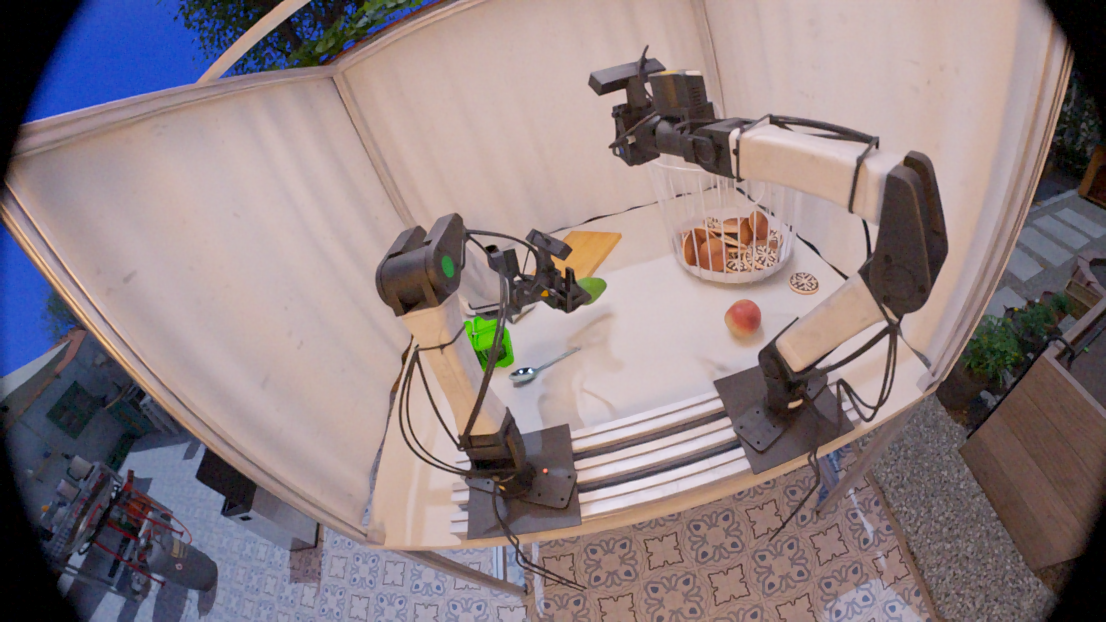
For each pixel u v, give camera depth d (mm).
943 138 313
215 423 336
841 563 783
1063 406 344
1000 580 395
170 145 315
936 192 186
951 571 533
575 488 531
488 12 831
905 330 531
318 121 785
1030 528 387
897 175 174
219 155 443
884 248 214
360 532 551
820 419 413
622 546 1146
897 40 300
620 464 547
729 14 729
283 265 618
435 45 880
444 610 1069
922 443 922
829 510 914
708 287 859
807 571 823
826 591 737
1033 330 735
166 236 326
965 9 164
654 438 600
